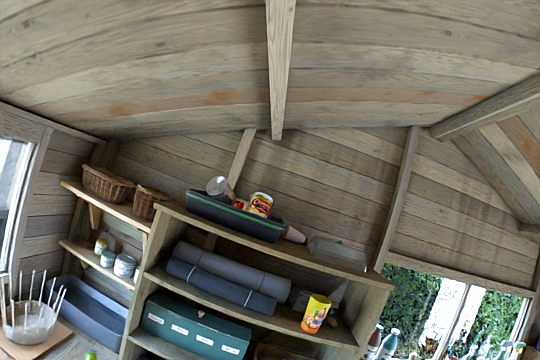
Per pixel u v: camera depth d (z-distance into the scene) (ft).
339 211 3.738
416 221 3.649
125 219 2.893
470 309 4.801
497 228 3.524
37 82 1.697
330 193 3.781
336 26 1.439
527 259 3.380
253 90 2.464
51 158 2.864
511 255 3.426
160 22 1.315
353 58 1.832
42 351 2.017
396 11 1.233
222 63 1.898
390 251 3.590
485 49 1.437
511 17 1.034
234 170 3.743
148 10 1.188
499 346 4.512
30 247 2.732
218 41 1.593
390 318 4.915
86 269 3.630
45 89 1.853
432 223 3.627
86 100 2.269
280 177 3.847
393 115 3.257
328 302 2.566
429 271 3.385
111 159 3.960
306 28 1.475
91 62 1.604
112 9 1.115
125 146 4.036
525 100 1.858
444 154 3.766
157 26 1.348
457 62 1.701
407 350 4.759
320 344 3.457
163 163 3.961
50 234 3.133
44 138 2.527
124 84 2.062
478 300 4.823
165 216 2.707
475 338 4.583
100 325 2.773
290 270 3.655
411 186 3.730
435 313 4.802
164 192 3.554
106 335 2.755
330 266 2.445
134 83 2.090
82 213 3.688
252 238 2.633
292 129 3.937
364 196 3.749
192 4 1.198
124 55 1.604
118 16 1.183
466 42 1.406
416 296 4.951
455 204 3.644
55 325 2.545
